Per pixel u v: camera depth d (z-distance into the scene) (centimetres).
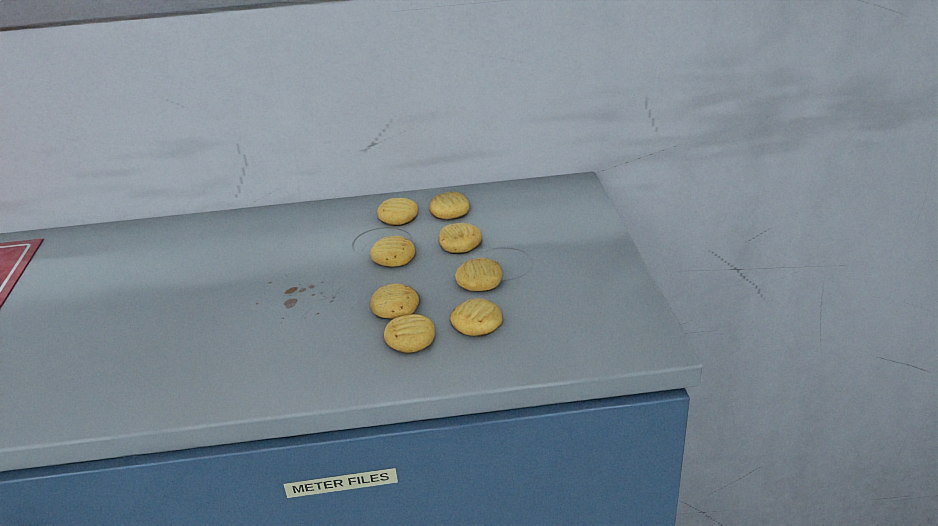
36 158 95.5
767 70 100.0
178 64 91.6
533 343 75.6
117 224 99.7
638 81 98.9
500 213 96.4
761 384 127.9
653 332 76.0
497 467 74.3
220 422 69.2
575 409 72.0
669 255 112.9
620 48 96.4
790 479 140.5
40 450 68.3
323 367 74.5
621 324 77.3
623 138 102.7
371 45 92.9
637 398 72.7
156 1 86.9
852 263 117.3
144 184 98.7
